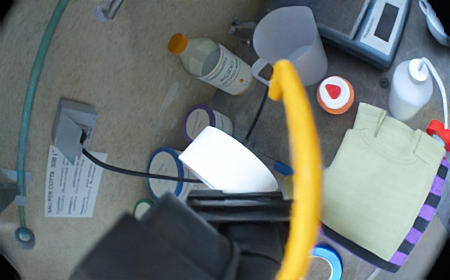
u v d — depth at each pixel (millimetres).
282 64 79
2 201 264
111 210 567
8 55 222
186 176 492
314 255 376
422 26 280
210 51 491
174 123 586
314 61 362
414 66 190
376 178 320
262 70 535
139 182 596
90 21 314
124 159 525
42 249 425
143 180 604
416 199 257
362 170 335
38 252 416
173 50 377
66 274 525
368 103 370
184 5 429
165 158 516
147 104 500
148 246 73
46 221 415
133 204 618
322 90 373
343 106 358
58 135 320
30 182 352
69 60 324
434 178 252
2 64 219
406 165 293
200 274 79
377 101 358
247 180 221
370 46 314
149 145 562
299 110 64
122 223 72
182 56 499
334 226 341
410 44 306
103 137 456
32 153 337
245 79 500
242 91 526
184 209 102
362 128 359
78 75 352
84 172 451
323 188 377
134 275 60
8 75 239
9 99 258
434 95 272
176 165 489
